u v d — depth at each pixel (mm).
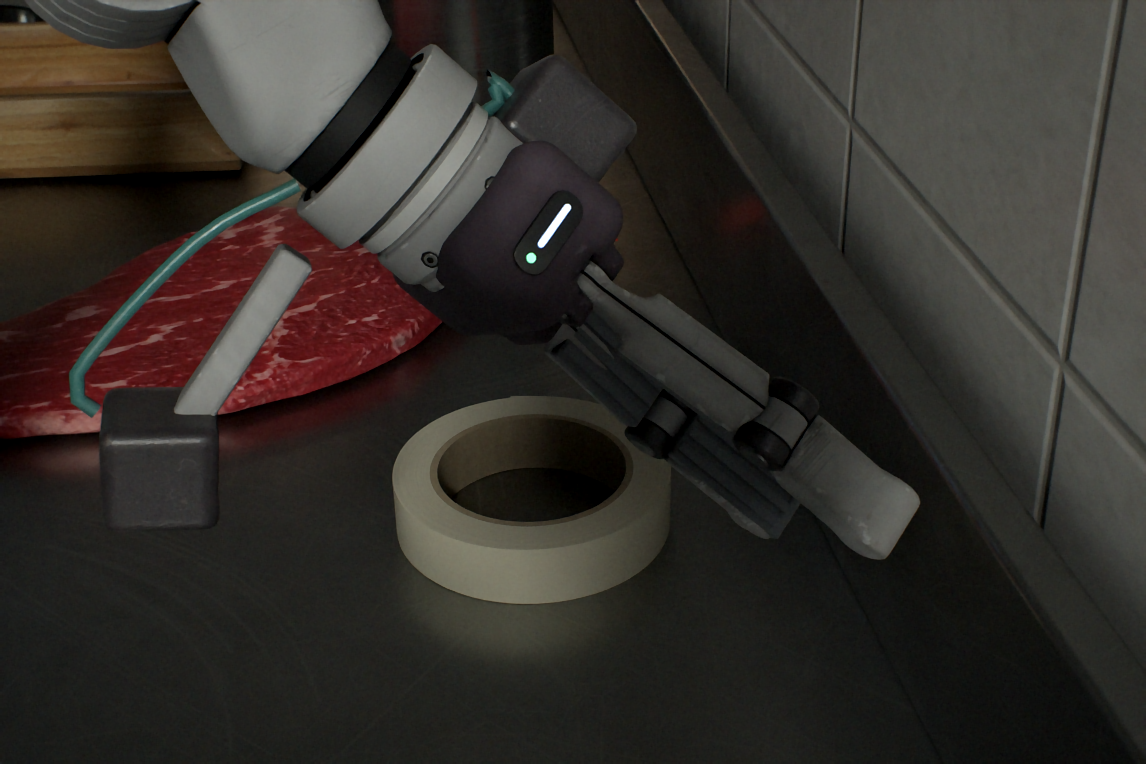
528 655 585
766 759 536
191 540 654
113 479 333
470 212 327
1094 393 458
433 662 583
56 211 943
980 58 515
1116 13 426
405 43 906
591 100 347
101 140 969
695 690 566
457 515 619
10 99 956
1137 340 430
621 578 619
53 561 645
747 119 811
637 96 949
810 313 630
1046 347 486
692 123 808
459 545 606
